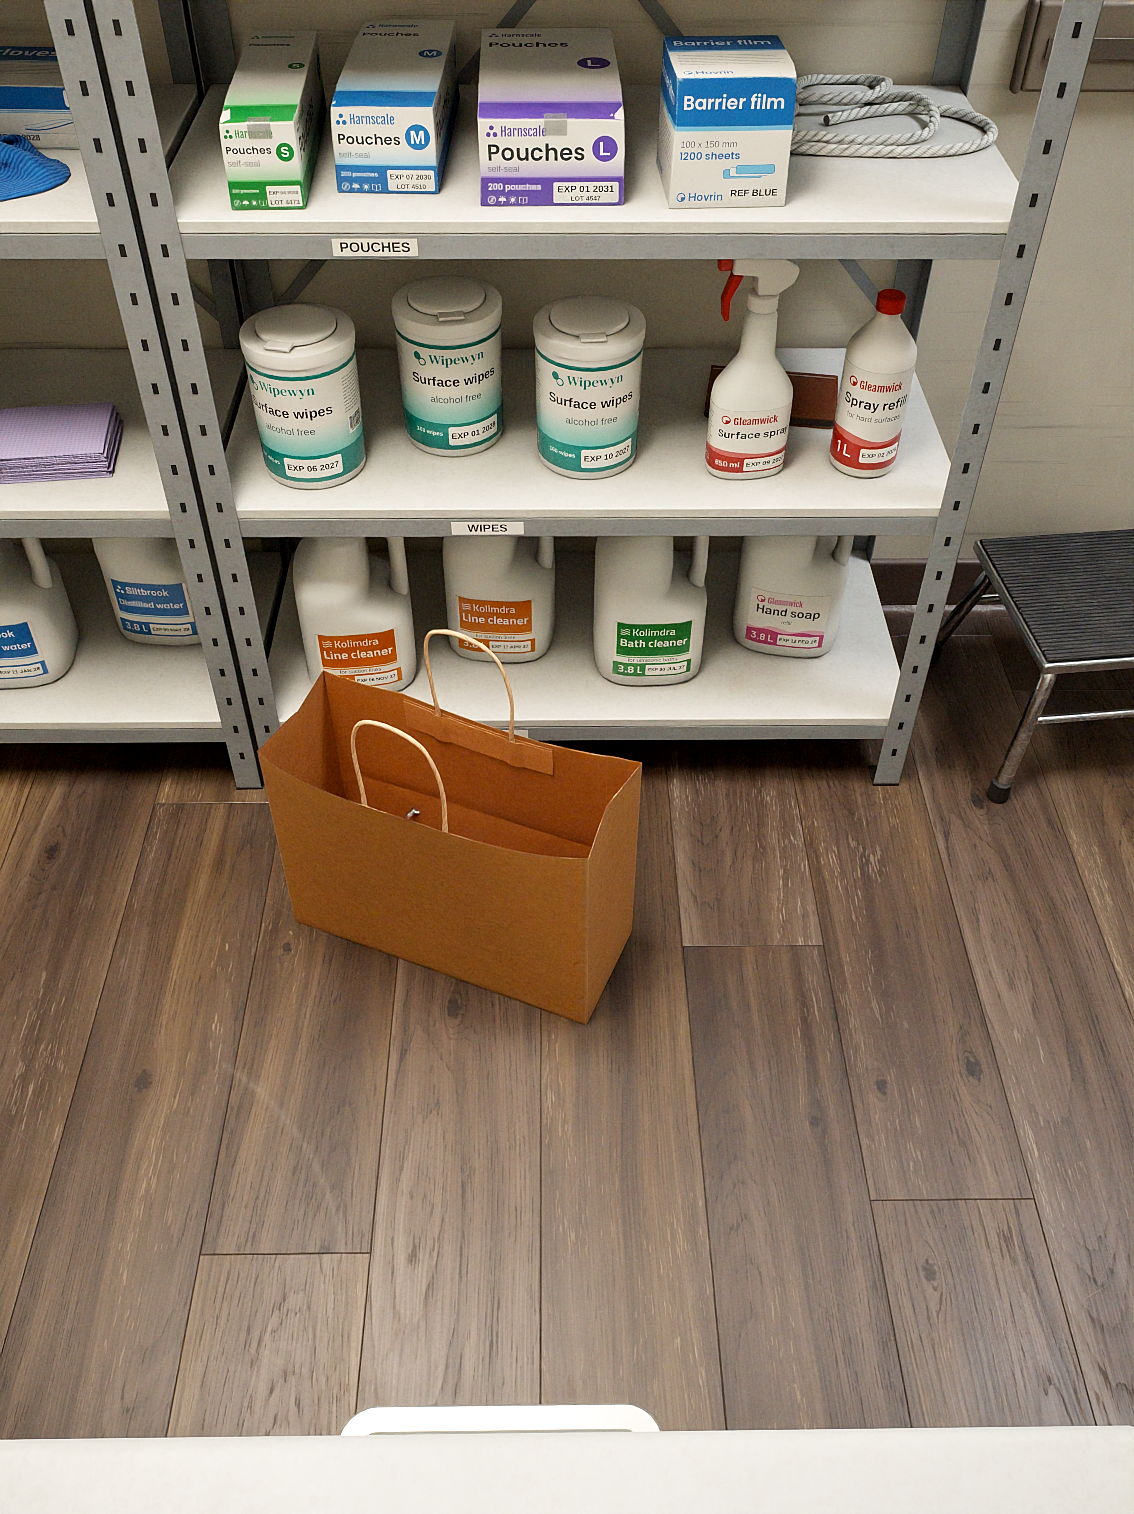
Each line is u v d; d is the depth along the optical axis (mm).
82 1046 1592
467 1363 1336
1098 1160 1496
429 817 1719
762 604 1839
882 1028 1617
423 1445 498
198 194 1361
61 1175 1476
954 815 1863
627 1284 1394
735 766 1928
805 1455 496
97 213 1309
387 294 1792
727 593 2001
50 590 1802
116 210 1307
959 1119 1531
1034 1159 1497
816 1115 1534
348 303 1800
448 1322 1365
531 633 1846
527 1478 490
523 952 1552
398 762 1664
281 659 1889
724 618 1959
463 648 1874
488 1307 1376
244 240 1333
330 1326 1361
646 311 1814
